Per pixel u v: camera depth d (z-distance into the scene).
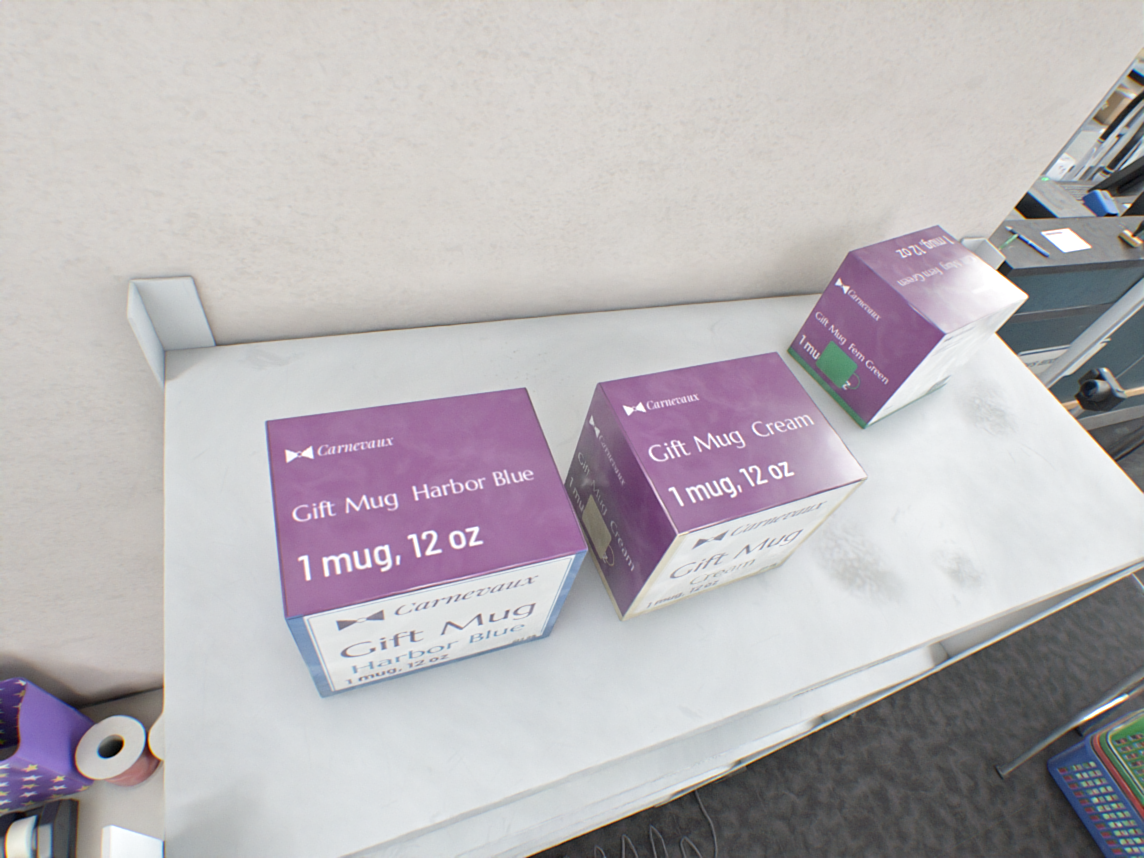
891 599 0.443
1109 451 1.286
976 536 0.496
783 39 0.414
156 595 0.690
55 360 0.421
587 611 0.391
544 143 0.417
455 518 0.284
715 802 1.775
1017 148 0.580
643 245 0.521
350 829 0.299
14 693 0.701
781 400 0.376
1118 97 4.395
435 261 0.464
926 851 1.811
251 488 0.392
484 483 0.298
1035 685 2.222
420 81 0.360
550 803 0.607
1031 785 1.996
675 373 0.370
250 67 0.326
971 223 0.650
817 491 0.339
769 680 0.389
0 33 0.281
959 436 0.564
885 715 2.038
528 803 0.603
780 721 0.703
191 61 0.315
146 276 0.396
